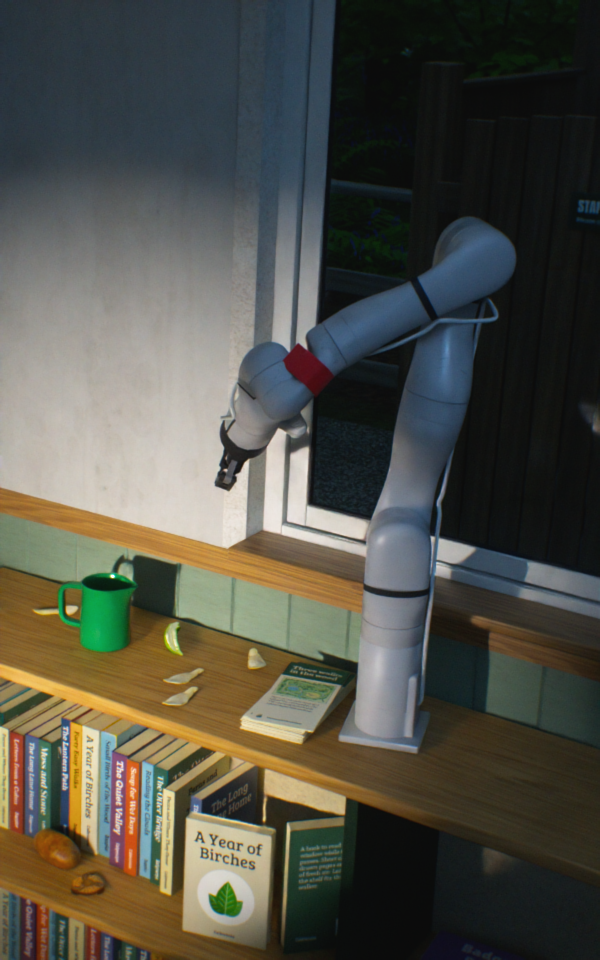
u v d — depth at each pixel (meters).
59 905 2.564
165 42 2.406
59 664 2.478
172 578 2.663
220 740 2.273
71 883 2.616
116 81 2.472
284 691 2.371
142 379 2.595
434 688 2.439
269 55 2.324
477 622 2.310
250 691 2.419
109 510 2.705
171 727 2.317
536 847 2.040
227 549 2.589
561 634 2.255
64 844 2.639
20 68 2.564
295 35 2.343
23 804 2.730
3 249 2.680
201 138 2.415
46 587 2.770
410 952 2.481
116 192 2.526
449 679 2.421
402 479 2.215
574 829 2.086
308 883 2.432
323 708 2.324
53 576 2.807
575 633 2.261
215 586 2.618
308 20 2.334
